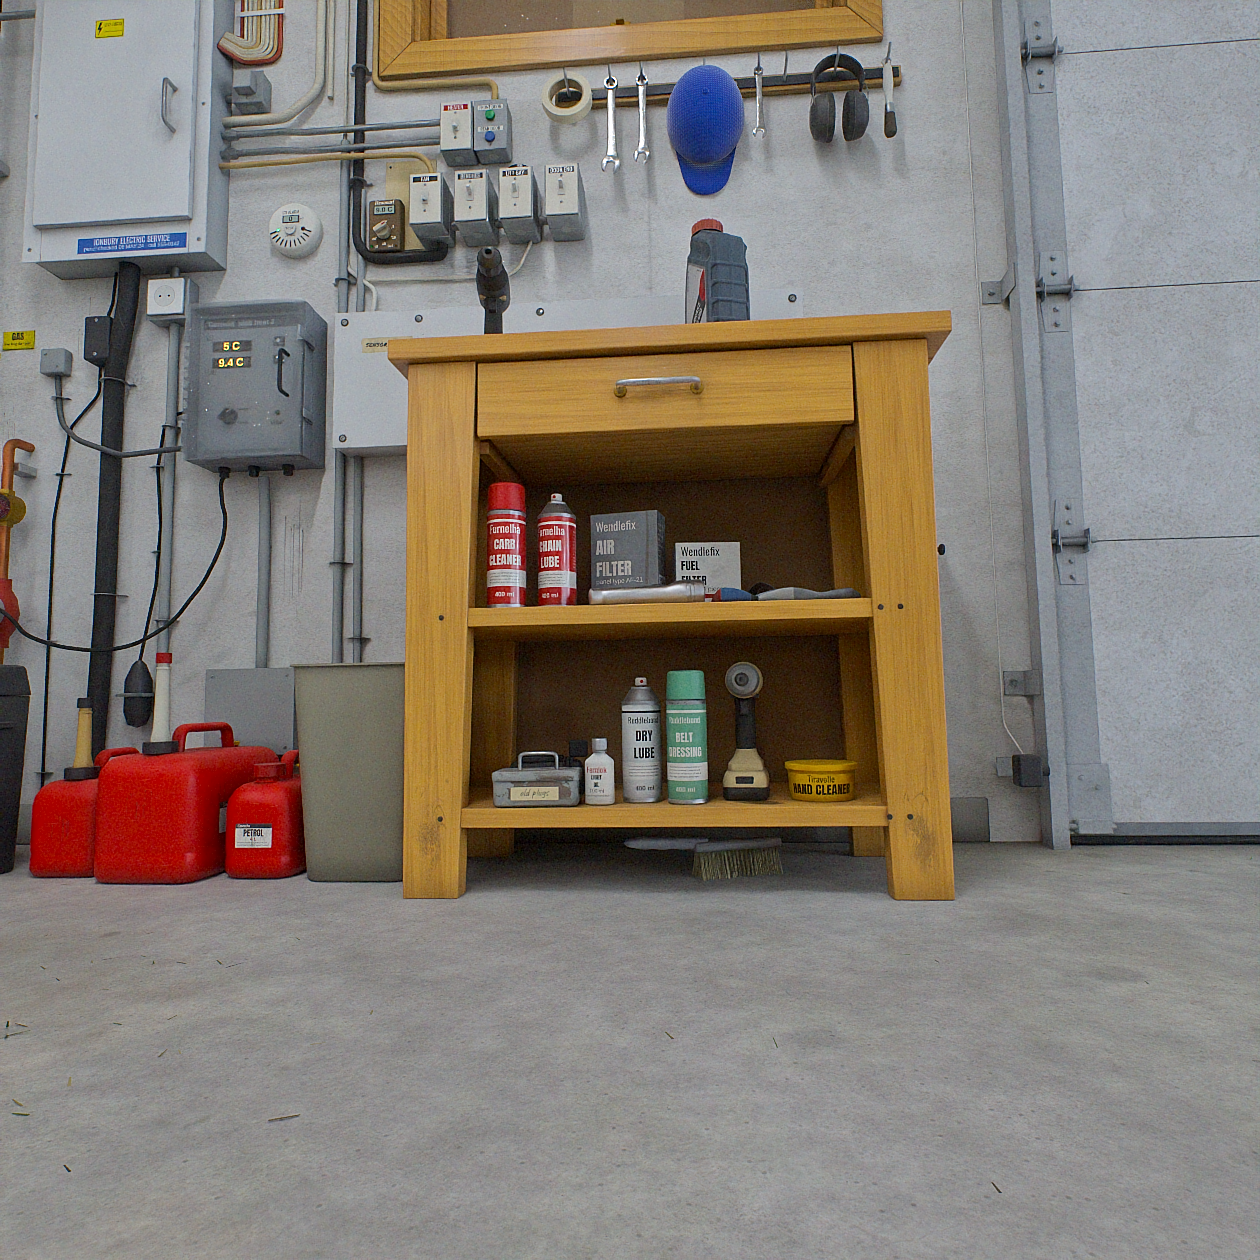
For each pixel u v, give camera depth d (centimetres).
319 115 189.7
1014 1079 63.0
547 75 185.9
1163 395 163.1
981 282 173.2
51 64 183.0
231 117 187.1
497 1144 55.0
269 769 142.4
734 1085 62.8
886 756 119.7
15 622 172.1
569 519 133.6
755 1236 45.2
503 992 83.6
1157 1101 59.3
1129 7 170.7
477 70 186.1
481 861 151.6
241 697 171.7
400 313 174.5
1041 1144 53.9
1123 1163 51.6
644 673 159.9
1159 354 163.8
